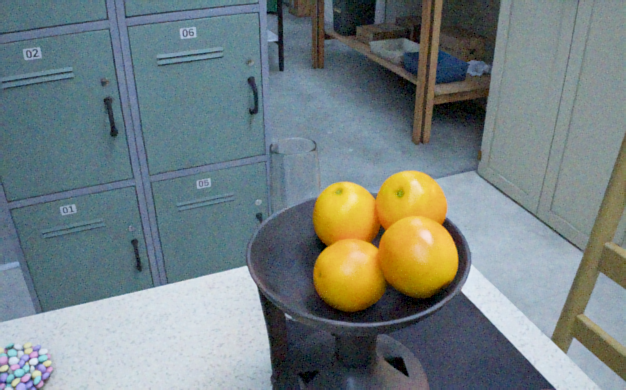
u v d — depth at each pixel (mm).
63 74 1306
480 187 2475
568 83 1937
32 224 1448
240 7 1398
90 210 1496
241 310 696
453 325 664
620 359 762
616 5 1676
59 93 1323
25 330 658
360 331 417
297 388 555
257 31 1445
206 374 604
